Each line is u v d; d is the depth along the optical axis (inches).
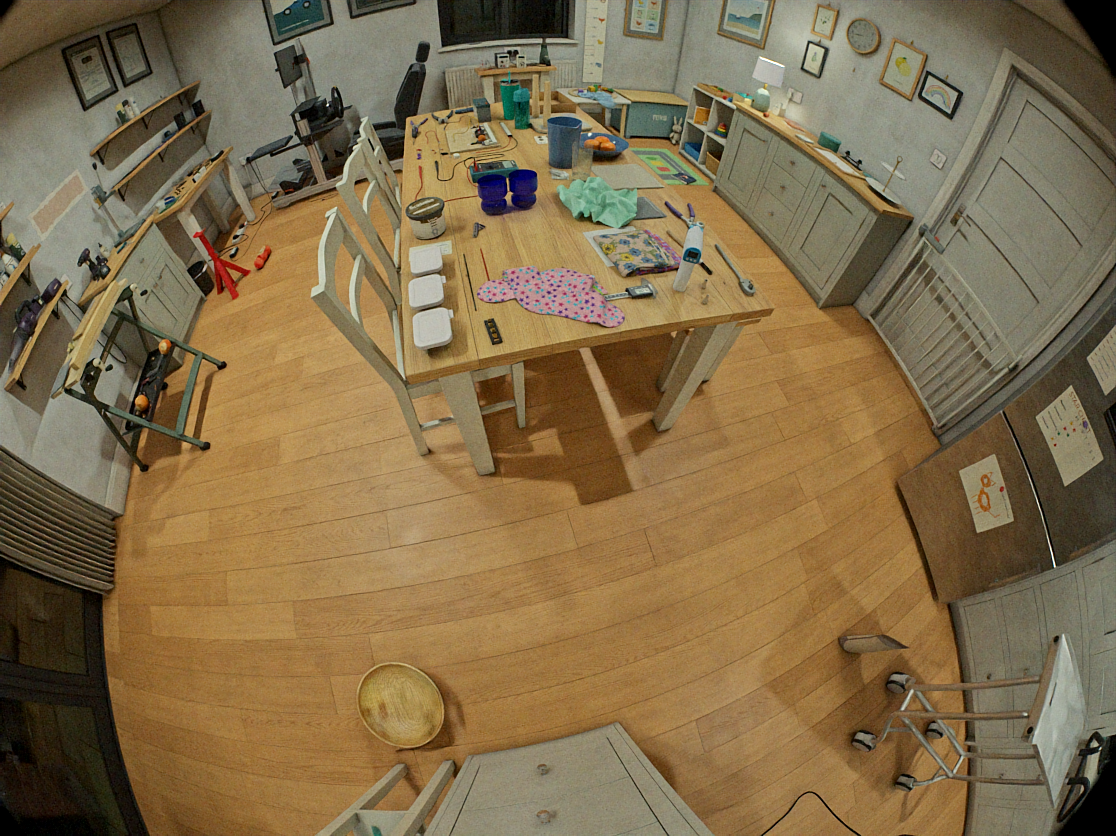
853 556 47.25
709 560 48.95
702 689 39.85
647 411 60.95
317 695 38.32
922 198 45.78
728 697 38.85
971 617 32.11
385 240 85.09
